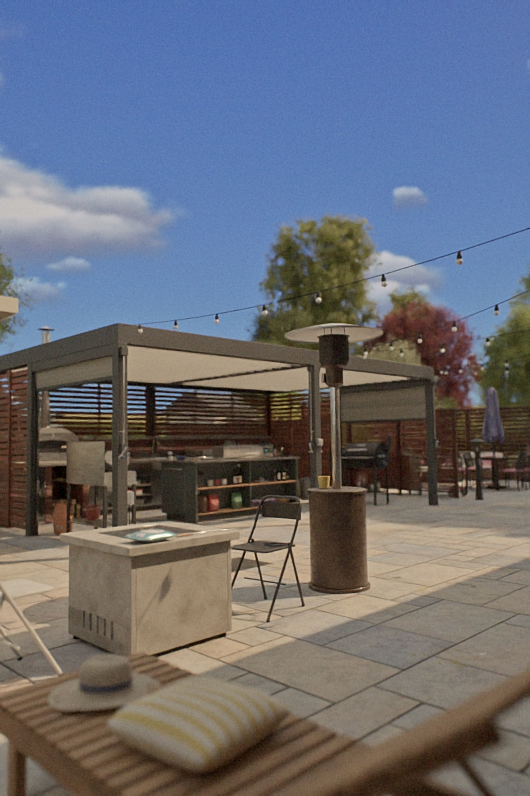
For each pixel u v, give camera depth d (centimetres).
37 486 818.6
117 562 343.5
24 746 191.9
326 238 4762.9
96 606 357.9
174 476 950.6
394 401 1185.1
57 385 776.3
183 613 355.9
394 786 104.2
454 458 1237.3
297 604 451.0
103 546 347.2
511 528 812.7
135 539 340.8
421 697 285.0
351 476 1424.0
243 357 803.1
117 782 157.3
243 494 1000.9
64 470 1028.7
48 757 180.3
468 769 141.1
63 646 365.3
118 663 210.7
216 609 373.2
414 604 446.0
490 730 92.8
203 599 366.7
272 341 3763.0
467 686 296.8
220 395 1325.8
